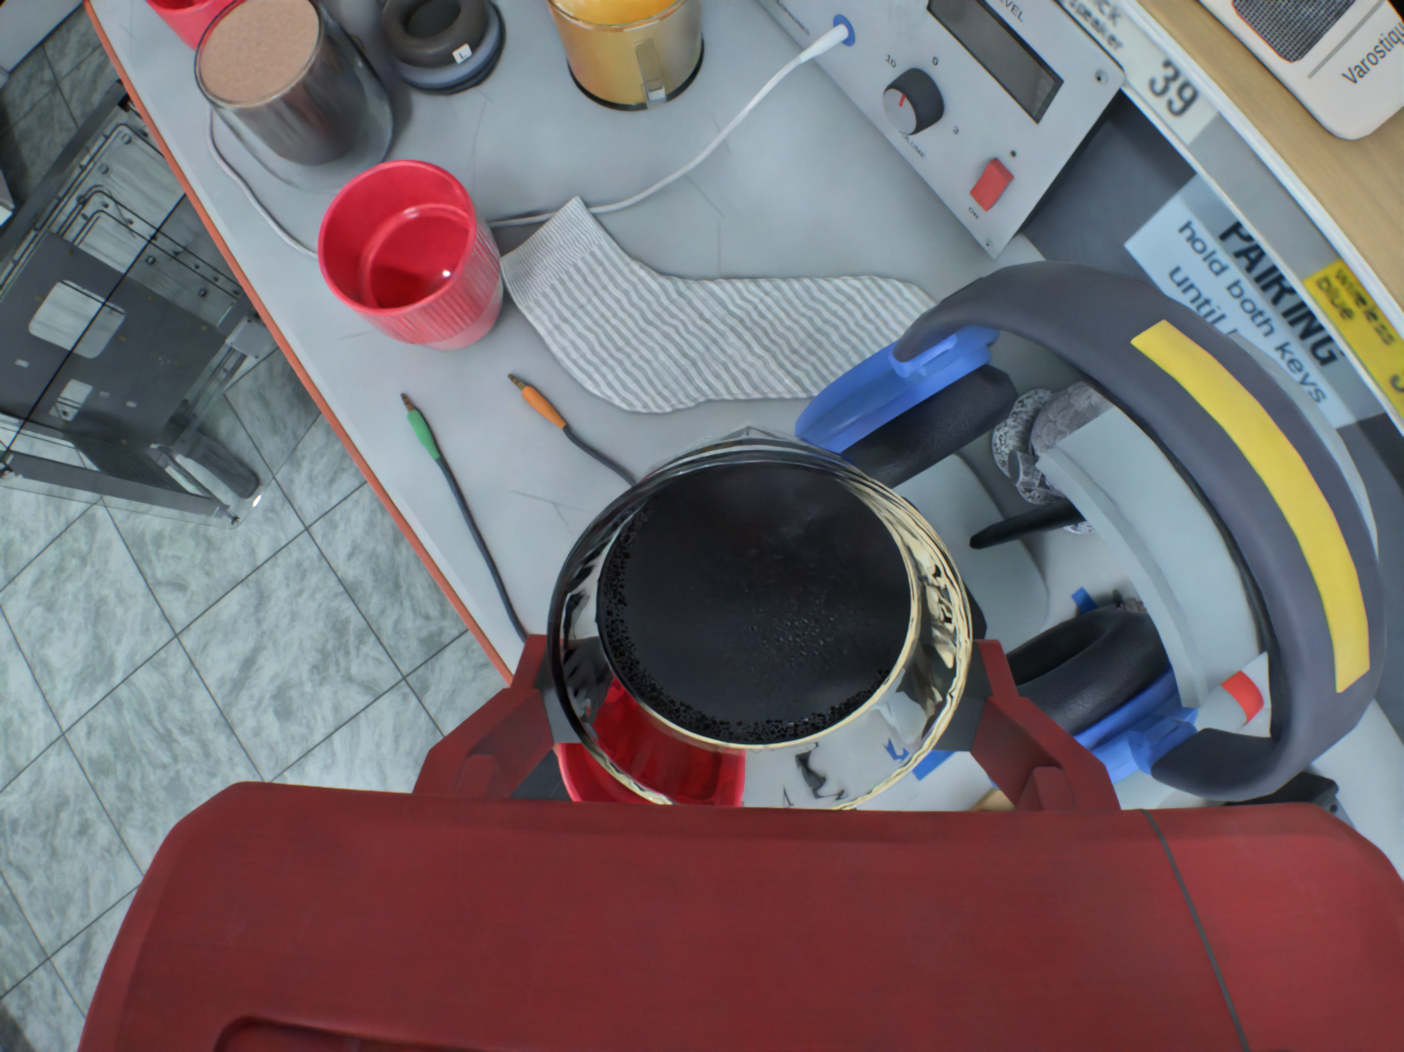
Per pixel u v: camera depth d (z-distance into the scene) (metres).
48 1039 1.277
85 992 1.284
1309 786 0.341
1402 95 0.191
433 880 0.108
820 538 0.144
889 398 0.247
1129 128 0.305
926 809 0.392
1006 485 0.407
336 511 1.354
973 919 0.100
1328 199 0.227
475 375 0.427
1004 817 0.112
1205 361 0.131
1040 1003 0.090
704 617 0.152
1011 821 0.112
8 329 0.848
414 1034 0.091
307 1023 0.092
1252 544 0.124
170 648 1.344
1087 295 0.151
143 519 1.372
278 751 1.315
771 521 0.143
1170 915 0.097
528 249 0.428
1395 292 0.223
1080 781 0.124
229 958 0.099
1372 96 0.202
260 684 1.329
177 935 0.101
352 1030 0.092
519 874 0.109
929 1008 0.091
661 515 0.144
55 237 0.836
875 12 0.352
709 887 0.106
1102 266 0.379
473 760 0.134
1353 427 0.296
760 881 0.106
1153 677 0.245
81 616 1.360
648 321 0.421
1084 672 0.244
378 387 0.430
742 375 0.416
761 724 0.160
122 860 1.308
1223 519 0.128
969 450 0.410
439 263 0.422
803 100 0.435
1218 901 0.098
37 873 1.313
